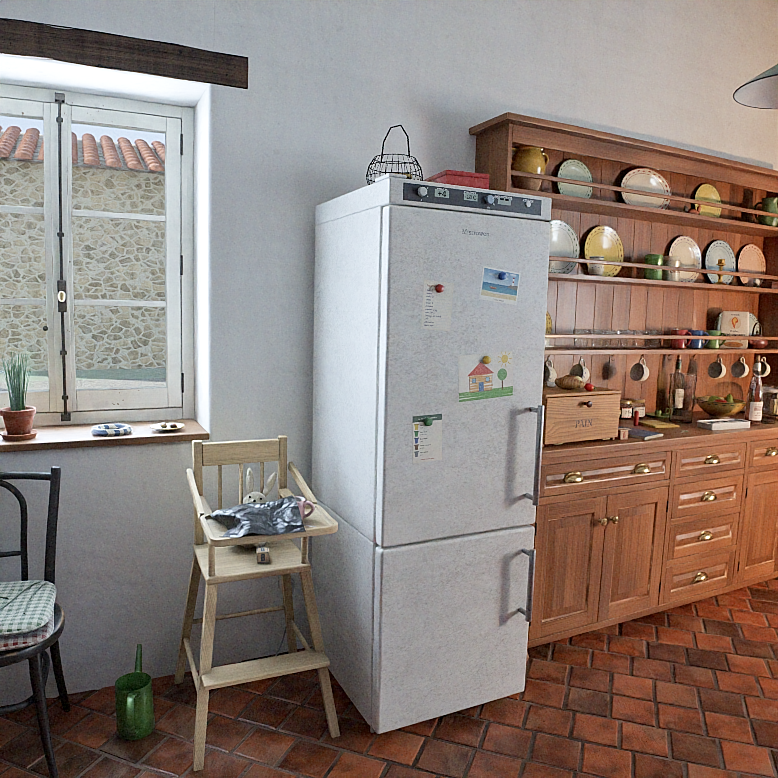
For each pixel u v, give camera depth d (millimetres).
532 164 2669
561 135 2678
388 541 2005
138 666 2260
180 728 2133
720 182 3470
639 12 3099
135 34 2138
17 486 2144
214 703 2285
